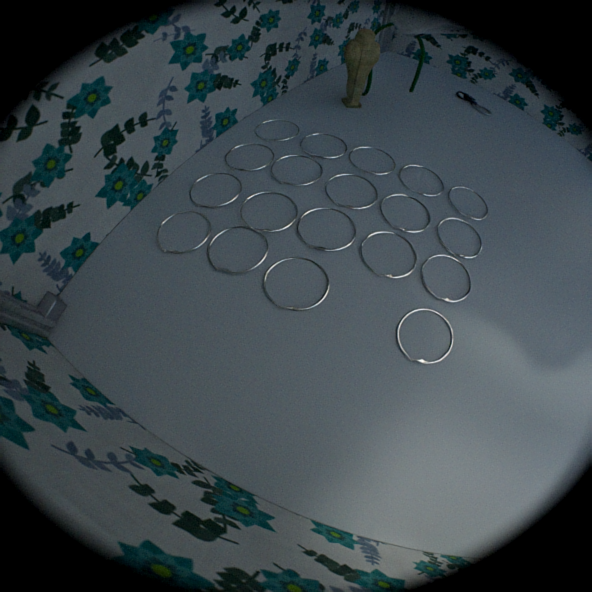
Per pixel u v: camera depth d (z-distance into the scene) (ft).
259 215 1.255
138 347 1.058
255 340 1.079
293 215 1.257
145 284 1.144
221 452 0.938
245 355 1.060
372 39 1.018
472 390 1.017
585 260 1.246
